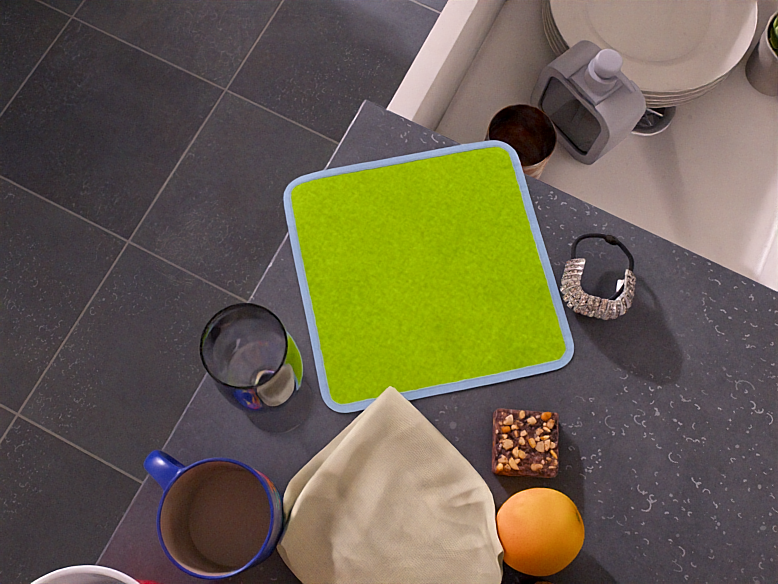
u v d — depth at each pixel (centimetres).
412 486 66.0
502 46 104.8
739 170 100.3
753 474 67.3
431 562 64.3
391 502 65.6
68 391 158.5
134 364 160.4
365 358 69.4
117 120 176.0
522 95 102.8
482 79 103.3
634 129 101.6
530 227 73.2
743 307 71.5
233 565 63.6
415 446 66.6
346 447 66.2
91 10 184.0
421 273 71.7
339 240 72.5
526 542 59.5
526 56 104.5
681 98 98.6
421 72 81.9
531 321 70.6
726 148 101.2
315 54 181.8
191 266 166.6
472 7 84.3
